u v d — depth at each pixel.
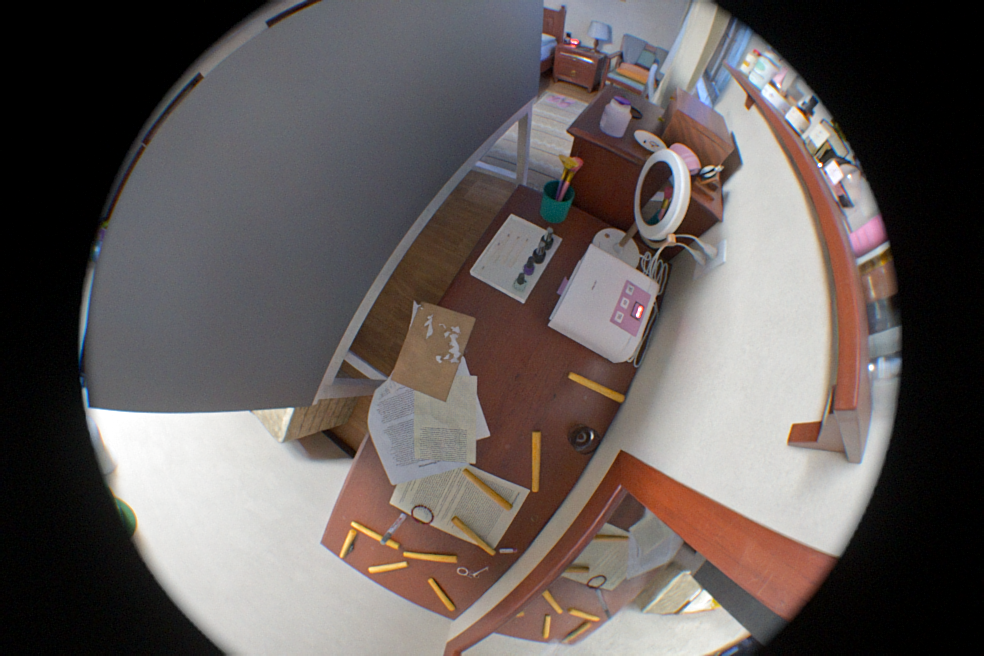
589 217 0.631
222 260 0.204
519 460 0.553
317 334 0.491
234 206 0.182
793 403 0.123
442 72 0.320
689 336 0.406
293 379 0.465
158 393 0.128
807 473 0.068
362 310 0.641
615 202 0.574
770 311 0.199
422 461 0.563
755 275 0.245
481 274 0.617
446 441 0.567
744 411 0.198
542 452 0.553
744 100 0.193
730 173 0.347
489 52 0.349
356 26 0.105
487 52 0.345
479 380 0.585
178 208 0.095
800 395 0.116
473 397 0.577
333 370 0.631
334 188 0.335
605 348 0.517
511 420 0.568
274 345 0.377
